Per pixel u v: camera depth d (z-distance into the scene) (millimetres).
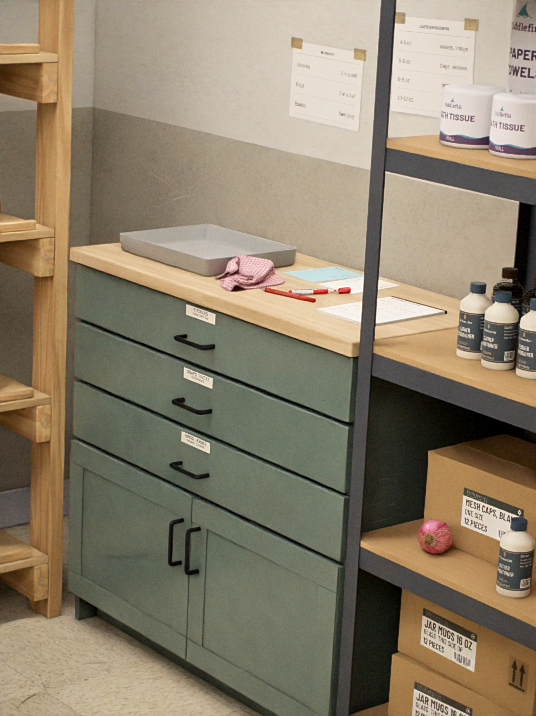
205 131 4445
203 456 3840
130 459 4059
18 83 4087
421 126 3854
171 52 4514
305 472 3578
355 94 4001
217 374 3783
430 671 3480
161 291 3866
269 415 3646
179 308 3842
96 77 4785
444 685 3454
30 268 4144
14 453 4910
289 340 3567
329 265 4071
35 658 4134
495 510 3365
